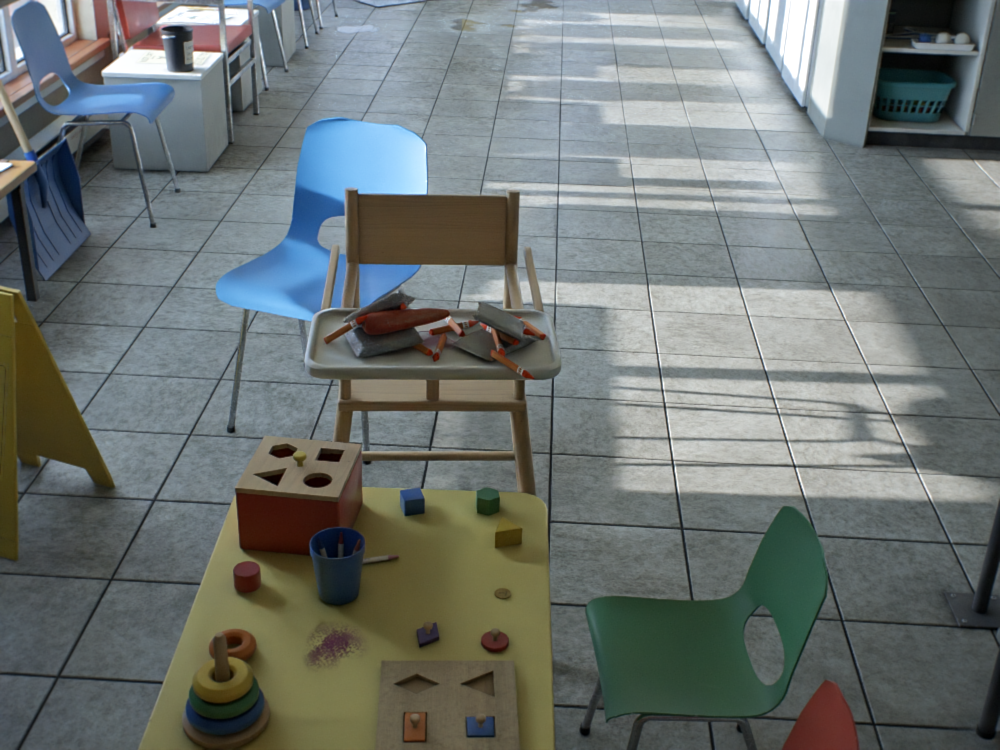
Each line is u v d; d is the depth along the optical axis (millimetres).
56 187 4488
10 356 2732
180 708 1708
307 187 3438
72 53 5391
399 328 2176
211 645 1798
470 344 2182
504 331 2143
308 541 2018
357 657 1815
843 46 5872
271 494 1987
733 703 2049
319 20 7897
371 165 3375
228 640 1821
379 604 1926
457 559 2038
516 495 2216
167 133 5230
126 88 4860
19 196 3916
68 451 3072
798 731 1812
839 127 6019
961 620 2738
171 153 5269
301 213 3461
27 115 4928
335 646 1835
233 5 6846
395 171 3351
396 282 3243
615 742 2376
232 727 1635
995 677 2359
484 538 2094
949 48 5778
